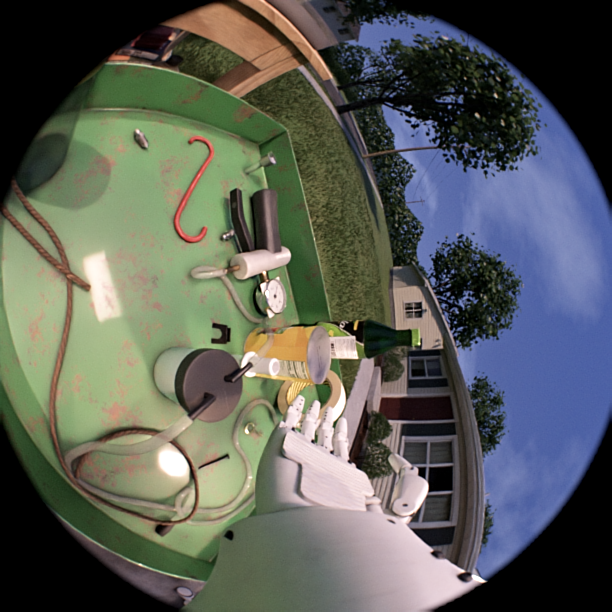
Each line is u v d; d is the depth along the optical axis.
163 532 0.079
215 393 0.139
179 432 0.162
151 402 0.143
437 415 3.846
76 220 0.075
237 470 0.221
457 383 4.155
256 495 0.069
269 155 0.256
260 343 0.259
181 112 0.135
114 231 0.115
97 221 0.096
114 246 0.117
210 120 0.181
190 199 0.192
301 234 0.343
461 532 0.978
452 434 3.083
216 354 0.145
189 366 0.122
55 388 0.055
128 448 0.105
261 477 0.079
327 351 0.277
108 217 0.106
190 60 0.354
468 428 2.756
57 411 0.051
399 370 5.632
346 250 2.980
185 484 0.145
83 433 0.068
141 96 0.066
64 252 0.069
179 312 0.186
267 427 0.296
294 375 0.237
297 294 0.392
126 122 0.081
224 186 0.240
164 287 0.170
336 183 2.936
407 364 6.134
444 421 3.522
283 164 0.303
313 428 0.168
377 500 0.080
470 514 1.148
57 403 0.053
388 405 4.771
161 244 0.165
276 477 0.075
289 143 0.281
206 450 0.187
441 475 3.966
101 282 0.109
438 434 3.264
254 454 0.258
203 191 0.208
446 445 3.086
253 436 0.264
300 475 0.079
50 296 0.061
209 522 0.146
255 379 0.285
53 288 0.063
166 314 0.171
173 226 0.176
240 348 0.265
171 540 0.083
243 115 0.196
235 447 0.228
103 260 0.109
